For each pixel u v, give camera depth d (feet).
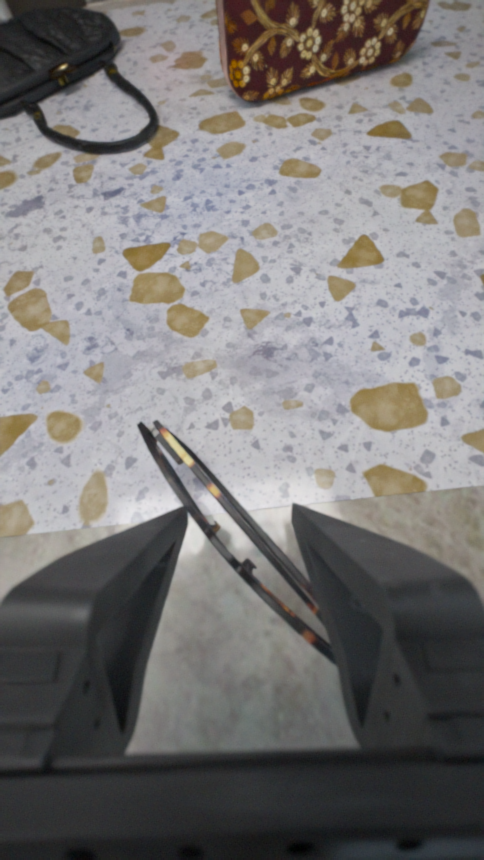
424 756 0.168
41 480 0.597
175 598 0.510
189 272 0.774
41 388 0.675
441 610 0.212
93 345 0.709
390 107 0.983
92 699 0.215
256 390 0.639
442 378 0.622
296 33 0.908
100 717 0.227
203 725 0.447
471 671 0.192
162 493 0.572
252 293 0.736
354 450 0.579
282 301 0.721
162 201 0.883
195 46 1.222
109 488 0.582
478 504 0.534
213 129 1.001
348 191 0.848
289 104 1.026
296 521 0.439
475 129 0.914
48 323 0.742
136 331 0.716
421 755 0.168
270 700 0.453
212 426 0.616
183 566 0.527
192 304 0.735
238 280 0.754
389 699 0.220
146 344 0.700
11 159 1.011
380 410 0.605
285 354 0.667
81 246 0.835
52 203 0.912
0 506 0.583
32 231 0.871
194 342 0.694
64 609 0.211
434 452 0.568
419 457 0.567
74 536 0.557
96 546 0.299
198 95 1.084
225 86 1.095
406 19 0.967
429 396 0.610
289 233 0.803
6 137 1.063
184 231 0.831
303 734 0.436
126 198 0.898
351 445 0.583
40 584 0.227
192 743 0.440
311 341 0.675
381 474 0.560
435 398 0.607
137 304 0.746
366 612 0.329
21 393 0.673
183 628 0.493
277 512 0.550
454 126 0.925
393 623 0.211
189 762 0.166
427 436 0.580
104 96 1.123
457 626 0.210
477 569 0.498
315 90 1.048
